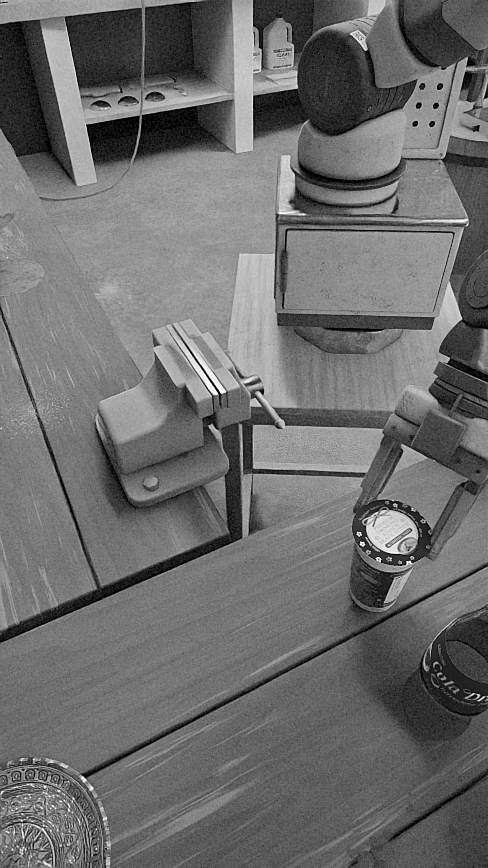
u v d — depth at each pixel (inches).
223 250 106.94
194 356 25.98
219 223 114.26
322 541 24.88
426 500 26.34
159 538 25.06
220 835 17.62
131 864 17.14
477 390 18.11
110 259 105.06
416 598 23.02
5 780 18.38
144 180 128.57
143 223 114.54
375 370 35.77
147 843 17.49
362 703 20.25
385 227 30.40
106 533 25.26
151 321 91.74
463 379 18.27
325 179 30.21
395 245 30.95
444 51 24.10
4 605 22.92
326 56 26.78
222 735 19.57
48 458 28.27
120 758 19.33
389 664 21.18
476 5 21.39
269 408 27.71
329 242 31.04
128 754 19.42
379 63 25.66
